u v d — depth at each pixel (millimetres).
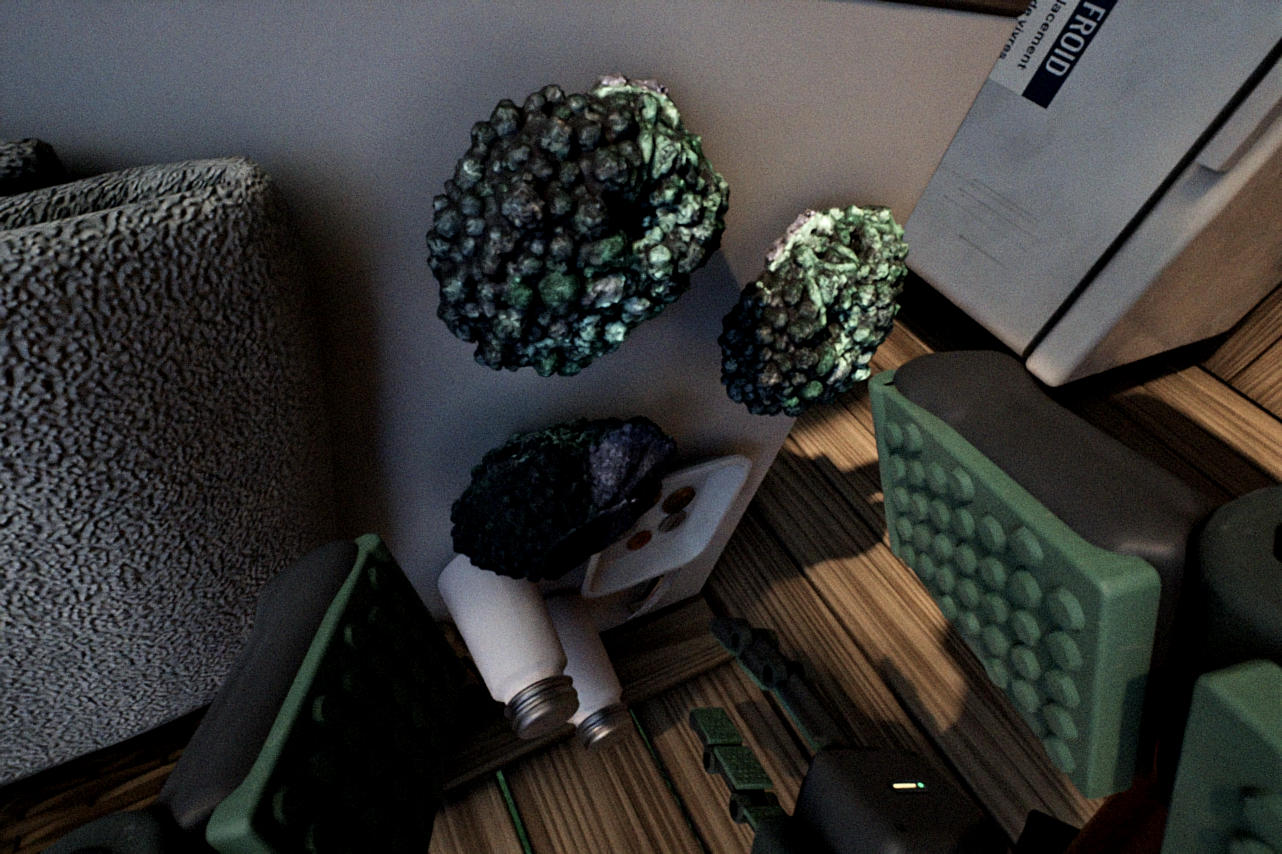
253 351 193
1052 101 805
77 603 200
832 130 287
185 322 169
